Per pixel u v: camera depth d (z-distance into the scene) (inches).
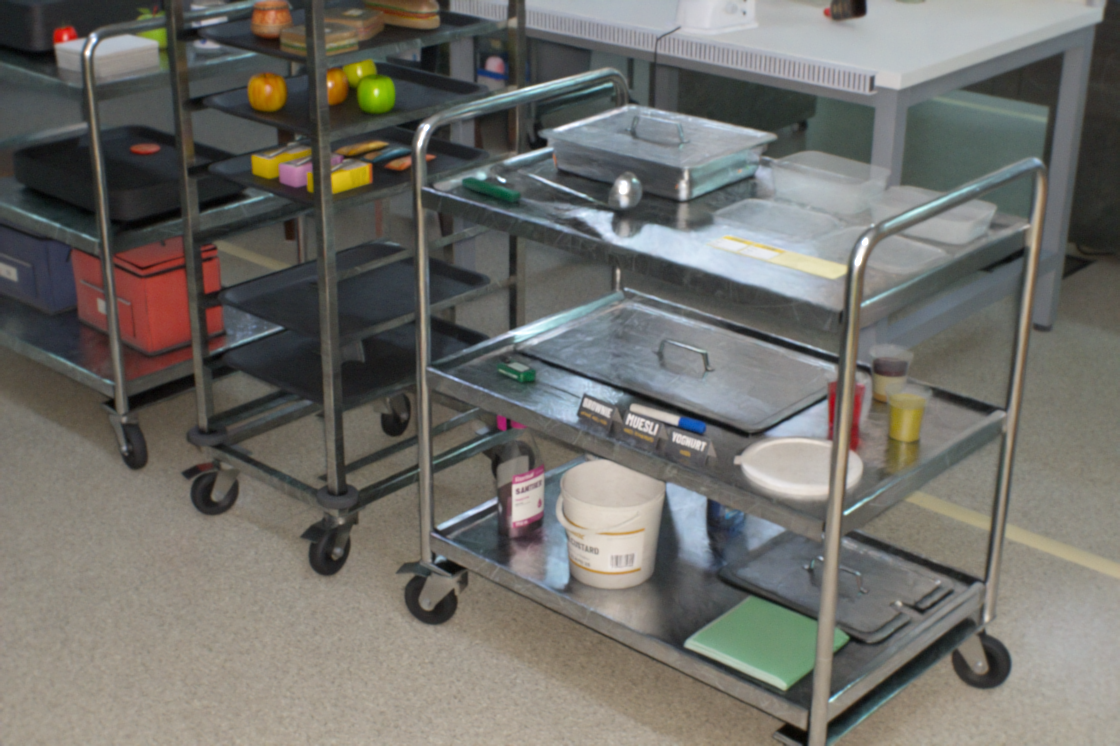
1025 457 149.86
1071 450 151.20
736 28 153.52
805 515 96.65
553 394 112.63
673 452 104.58
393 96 125.57
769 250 100.75
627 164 110.51
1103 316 180.77
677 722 113.27
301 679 117.60
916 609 112.35
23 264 159.25
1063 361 169.58
